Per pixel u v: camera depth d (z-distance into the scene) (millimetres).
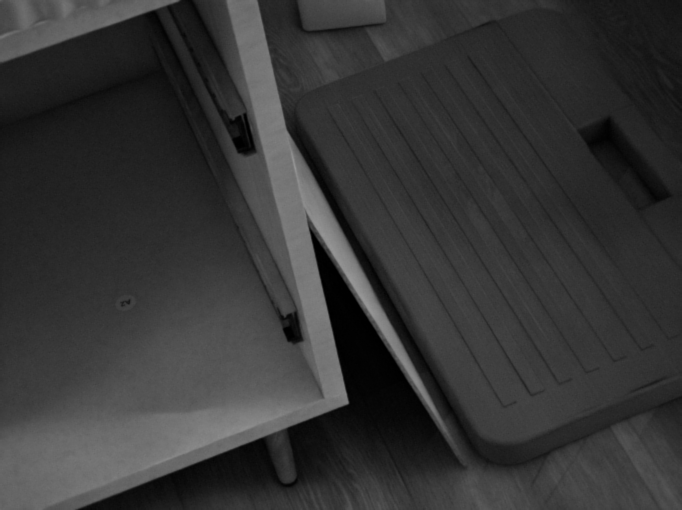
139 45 1295
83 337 1144
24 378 1126
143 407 1095
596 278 1283
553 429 1199
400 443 1245
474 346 1255
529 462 1217
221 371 1106
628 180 1391
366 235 1349
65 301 1168
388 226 1352
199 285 1161
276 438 1174
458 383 1235
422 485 1217
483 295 1287
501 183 1365
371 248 1340
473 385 1232
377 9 1554
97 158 1262
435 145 1407
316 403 1079
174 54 1210
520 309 1273
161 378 1110
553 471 1209
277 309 1038
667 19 1518
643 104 1449
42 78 1283
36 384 1121
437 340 1266
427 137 1414
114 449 1075
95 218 1219
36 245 1209
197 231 1196
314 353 1038
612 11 1536
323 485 1229
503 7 1561
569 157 1375
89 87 1307
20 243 1213
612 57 1494
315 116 1451
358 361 1303
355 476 1230
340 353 1310
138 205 1222
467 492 1207
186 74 1185
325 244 975
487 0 1571
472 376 1238
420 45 1542
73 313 1160
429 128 1420
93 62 1290
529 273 1296
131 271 1179
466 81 1453
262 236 1077
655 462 1202
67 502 1057
